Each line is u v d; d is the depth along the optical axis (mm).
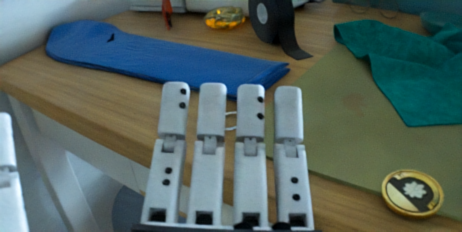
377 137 266
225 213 336
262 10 473
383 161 240
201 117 177
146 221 143
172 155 166
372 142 261
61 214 704
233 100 335
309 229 134
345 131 276
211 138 176
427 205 194
